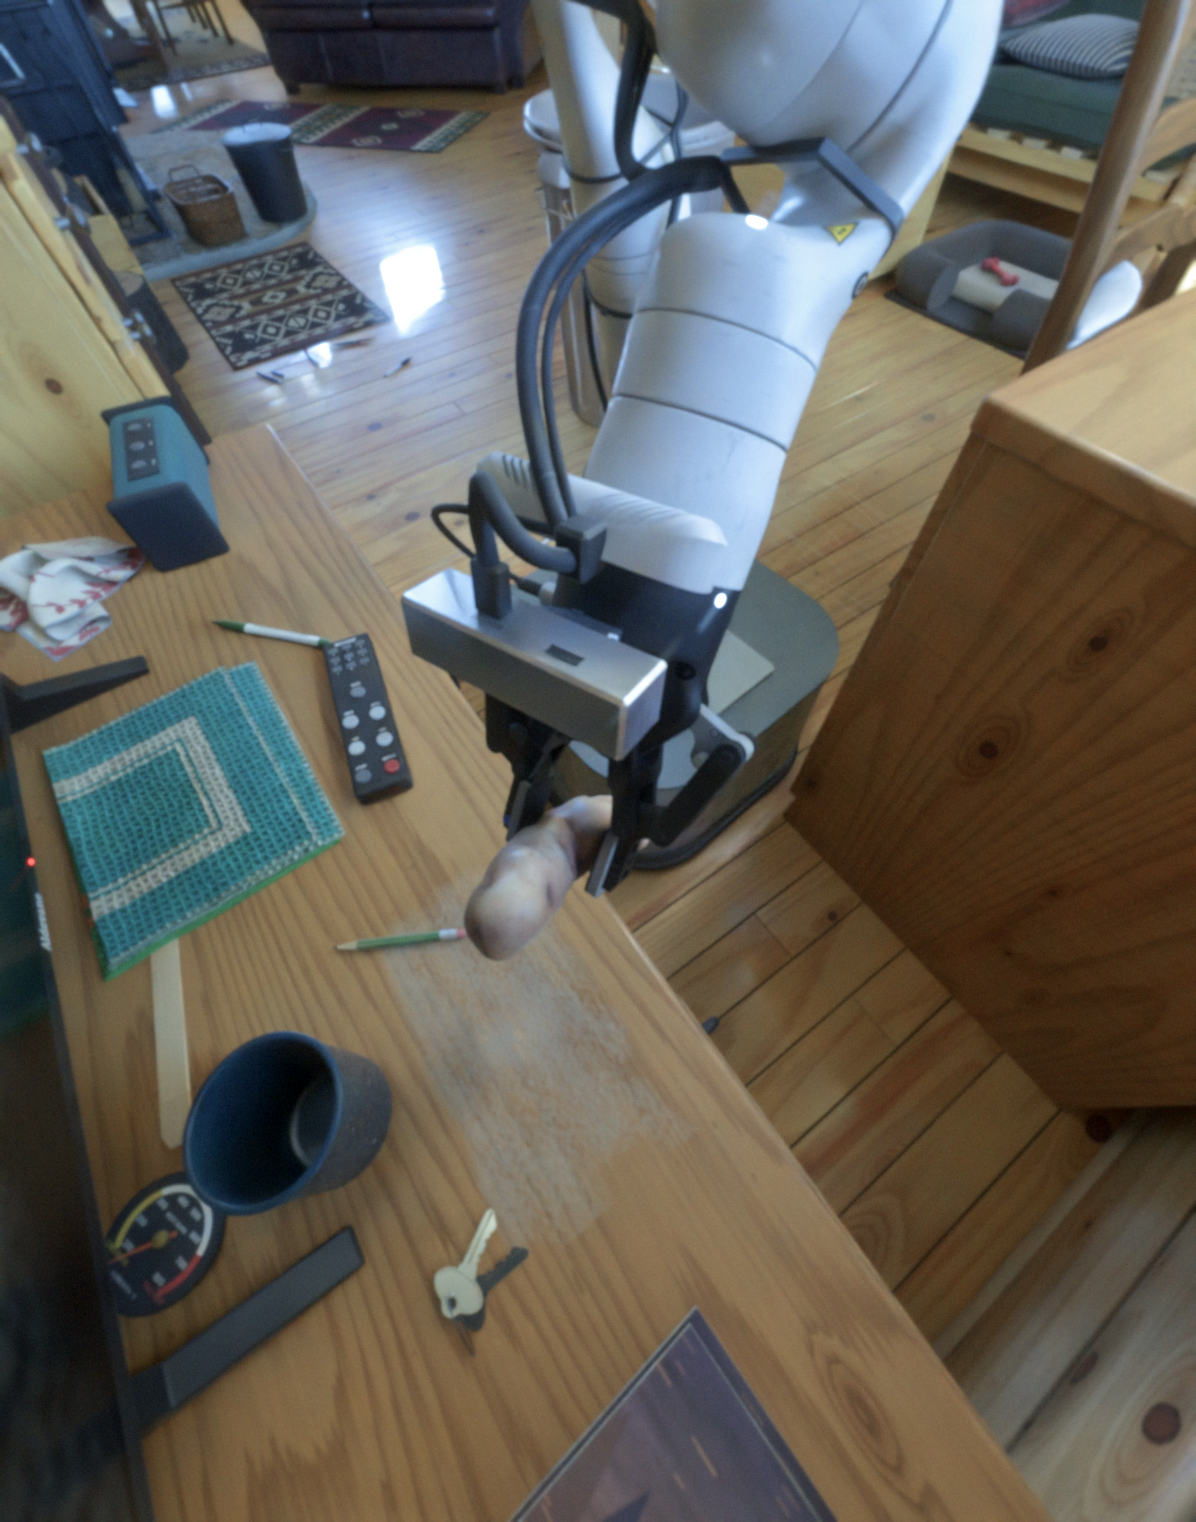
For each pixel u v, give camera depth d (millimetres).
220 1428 322
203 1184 295
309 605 647
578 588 234
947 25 173
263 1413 325
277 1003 435
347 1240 355
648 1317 340
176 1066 413
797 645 919
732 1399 311
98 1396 269
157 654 617
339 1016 429
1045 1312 640
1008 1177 806
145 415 698
